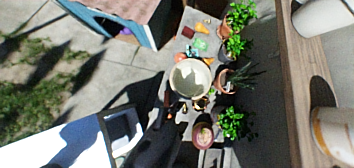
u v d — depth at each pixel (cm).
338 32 30.1
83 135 50.4
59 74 100.9
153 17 92.1
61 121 93.4
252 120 51.4
